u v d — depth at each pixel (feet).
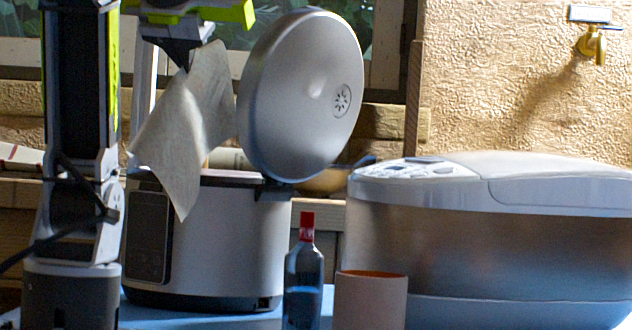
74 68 5.126
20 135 10.491
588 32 10.232
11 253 8.473
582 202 6.256
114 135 5.108
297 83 6.373
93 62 5.108
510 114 10.305
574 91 10.260
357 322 5.779
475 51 10.328
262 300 6.679
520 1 10.316
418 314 6.184
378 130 10.319
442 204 6.116
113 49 5.015
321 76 6.475
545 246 6.203
